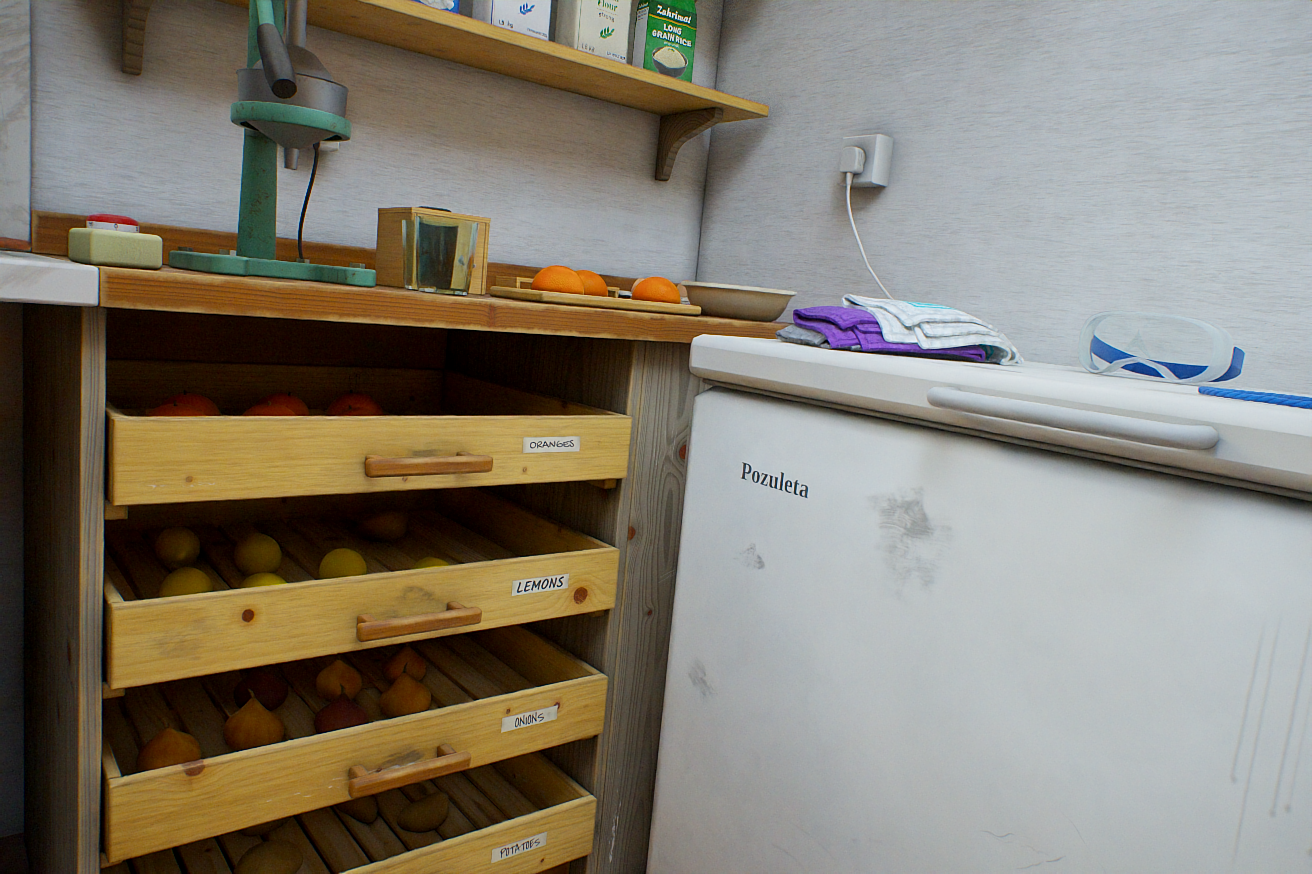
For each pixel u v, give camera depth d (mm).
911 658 915
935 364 916
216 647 965
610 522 1306
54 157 1307
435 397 1669
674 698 1202
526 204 1779
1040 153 1434
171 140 1393
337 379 1553
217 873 1204
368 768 1098
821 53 1773
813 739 1017
